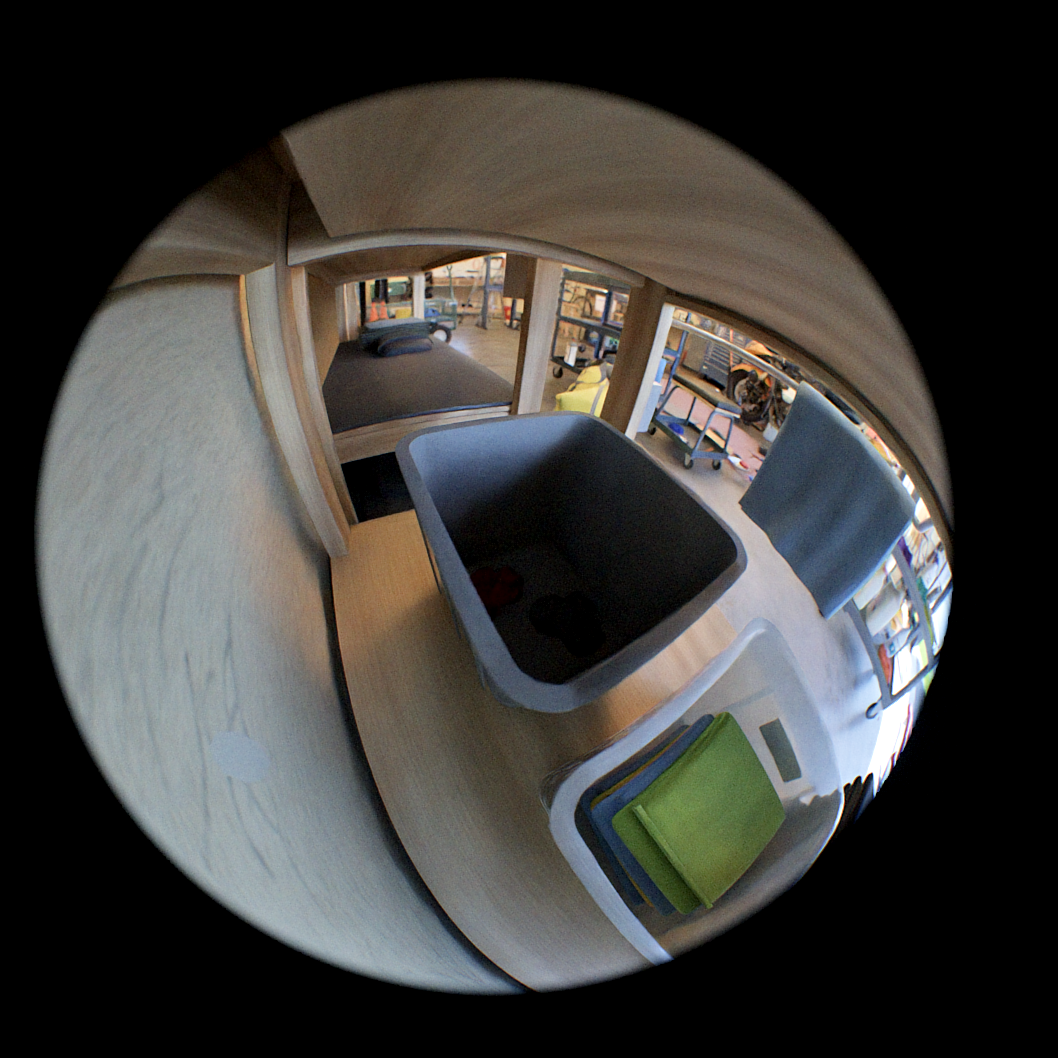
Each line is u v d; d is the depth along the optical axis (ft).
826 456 0.687
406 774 0.842
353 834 0.517
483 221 0.497
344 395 2.238
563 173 0.168
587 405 2.665
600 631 1.234
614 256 0.690
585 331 8.849
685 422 4.674
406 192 0.250
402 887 0.450
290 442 0.966
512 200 0.320
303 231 0.449
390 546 1.615
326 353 2.794
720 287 0.506
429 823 0.703
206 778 0.180
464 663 1.205
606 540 1.316
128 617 0.167
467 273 15.385
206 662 0.366
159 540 0.300
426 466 1.050
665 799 0.495
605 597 1.397
